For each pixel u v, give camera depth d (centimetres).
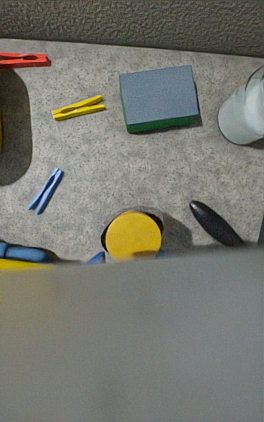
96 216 28.6
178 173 28.7
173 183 28.7
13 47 26.7
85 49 27.1
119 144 28.1
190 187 28.9
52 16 23.5
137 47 27.4
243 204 29.4
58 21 24.2
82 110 26.6
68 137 27.7
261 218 29.6
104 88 27.5
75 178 28.1
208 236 29.4
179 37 25.9
